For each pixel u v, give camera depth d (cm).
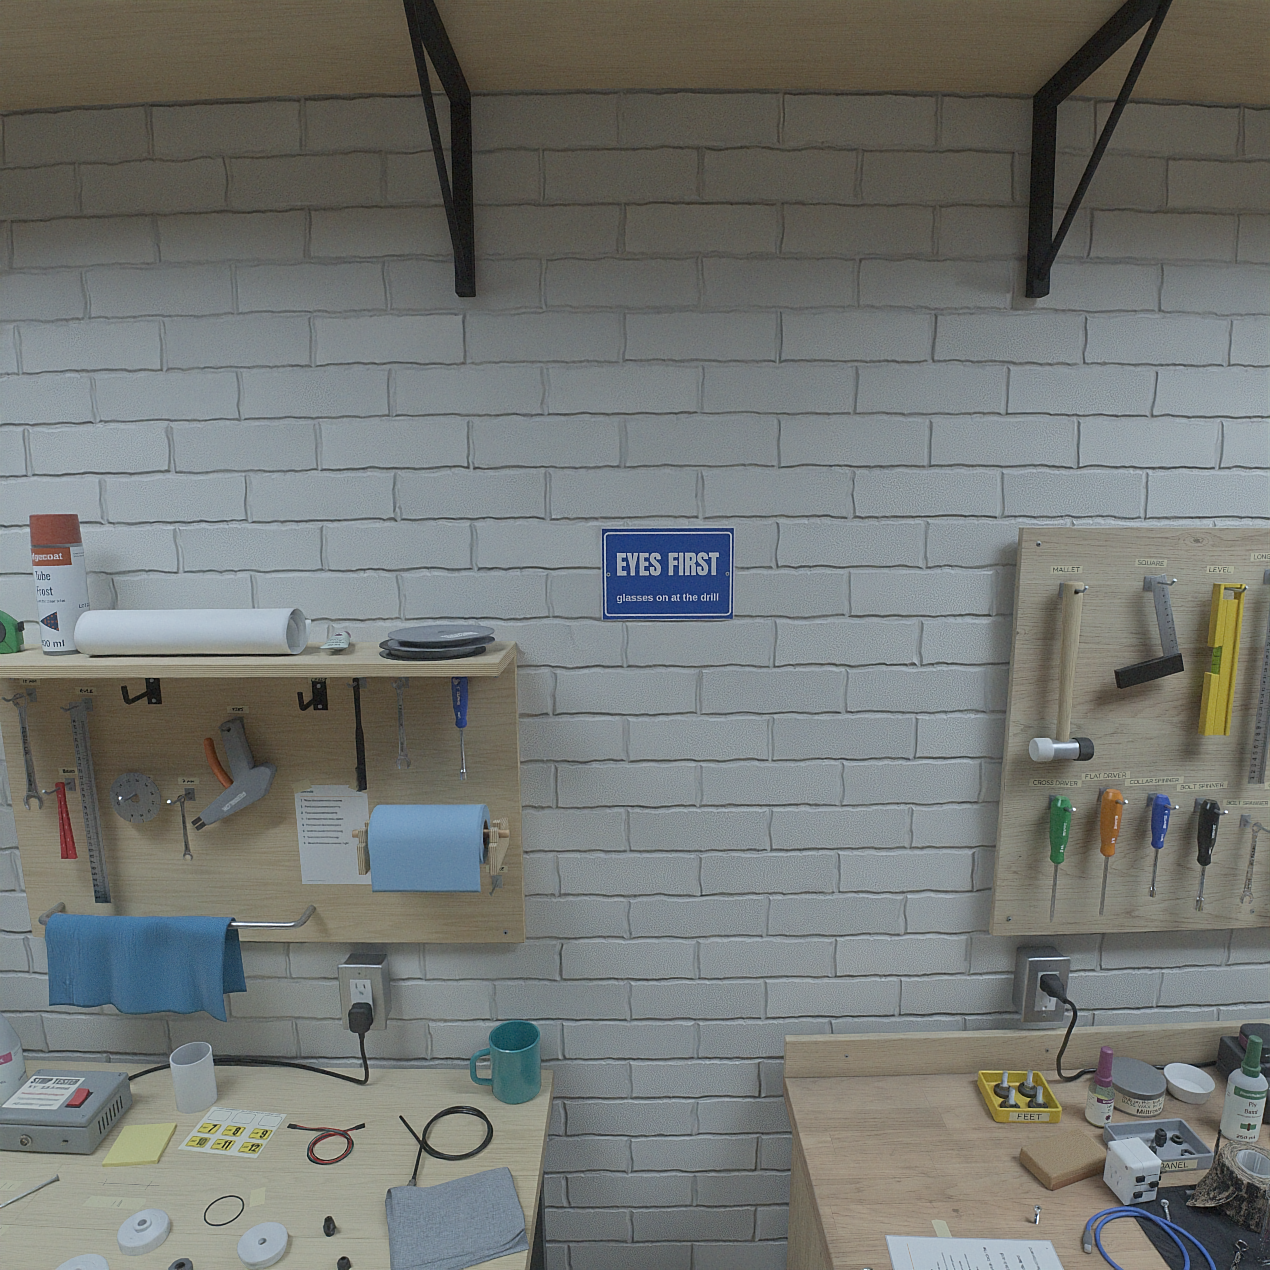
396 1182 111.1
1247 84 106.7
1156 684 123.0
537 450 120.4
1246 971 134.8
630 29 97.3
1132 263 116.2
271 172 113.8
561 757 128.0
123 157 113.3
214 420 119.5
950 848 130.8
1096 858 127.6
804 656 125.5
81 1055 136.6
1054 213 115.1
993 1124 120.8
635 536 122.2
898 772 128.6
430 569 123.2
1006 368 118.6
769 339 117.9
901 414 119.7
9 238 115.0
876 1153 115.9
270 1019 135.4
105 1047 136.4
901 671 126.0
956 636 125.1
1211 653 122.2
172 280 116.2
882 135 113.3
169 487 121.0
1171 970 134.6
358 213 114.8
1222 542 119.5
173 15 91.4
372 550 122.7
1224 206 114.8
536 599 124.0
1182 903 129.0
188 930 122.9
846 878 131.5
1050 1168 109.0
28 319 116.9
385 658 111.0
